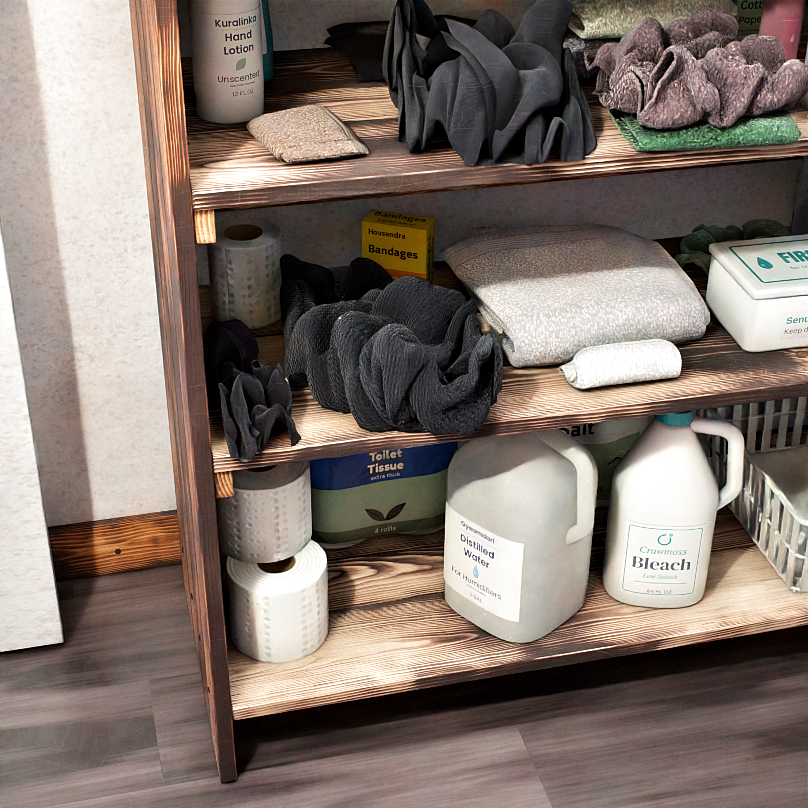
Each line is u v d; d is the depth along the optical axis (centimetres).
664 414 161.2
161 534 193.1
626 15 147.0
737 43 138.6
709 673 179.1
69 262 171.0
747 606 172.5
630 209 186.2
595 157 134.2
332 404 147.4
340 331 140.3
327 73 153.4
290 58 157.5
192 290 131.1
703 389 152.5
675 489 163.5
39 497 169.0
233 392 140.0
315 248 178.0
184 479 159.4
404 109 136.4
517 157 133.5
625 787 162.8
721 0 151.2
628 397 150.9
